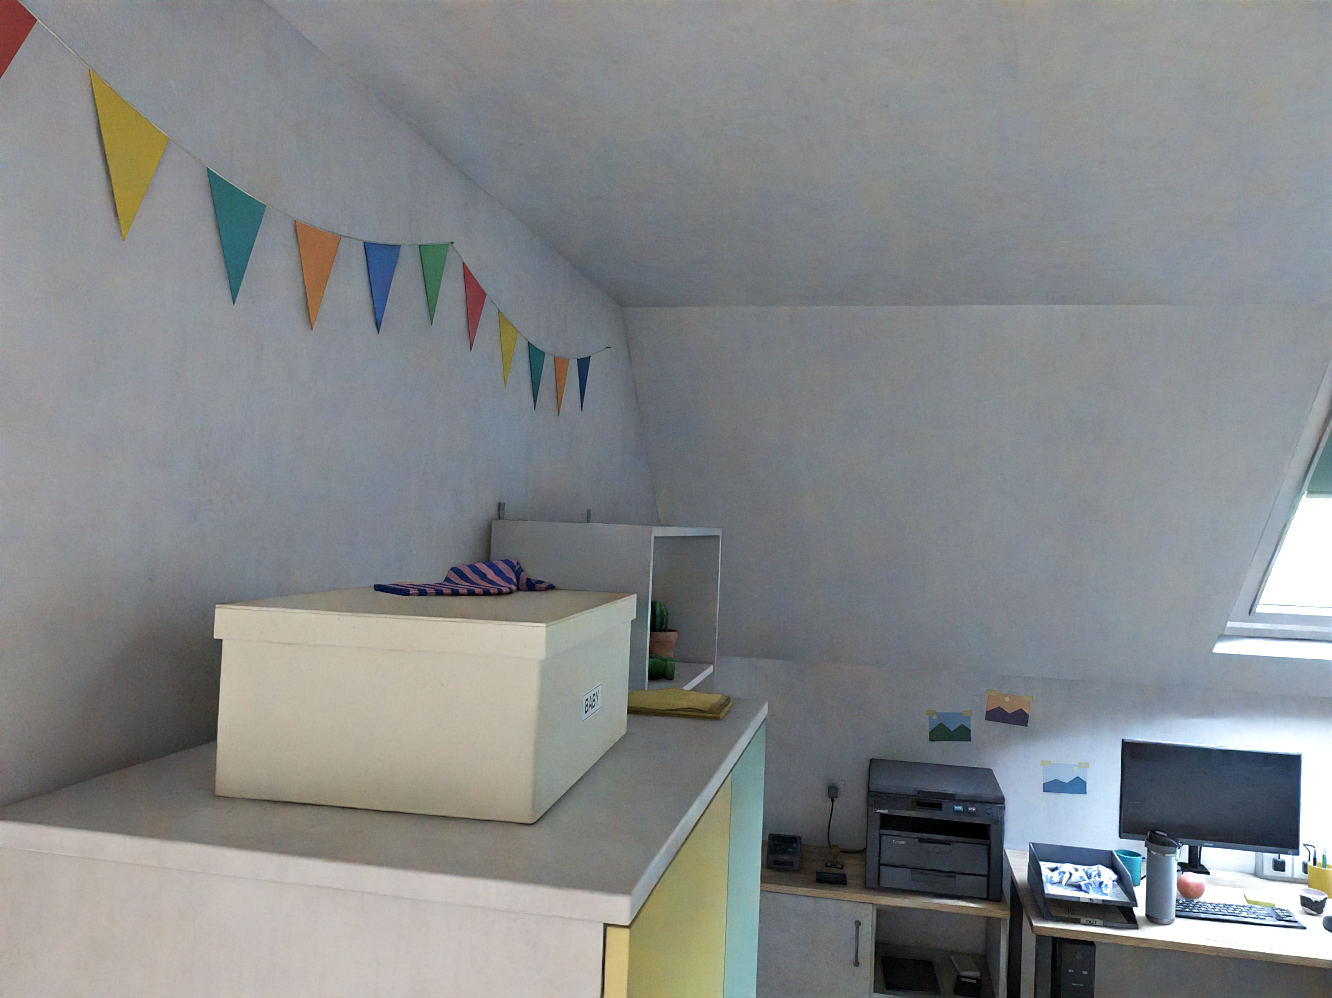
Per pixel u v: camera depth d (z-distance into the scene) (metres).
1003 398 2.831
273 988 0.770
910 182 1.740
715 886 1.098
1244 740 3.479
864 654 3.705
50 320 0.918
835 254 2.213
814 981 3.282
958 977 3.358
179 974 0.787
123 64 0.994
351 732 0.894
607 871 0.758
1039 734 3.616
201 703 1.141
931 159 1.629
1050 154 1.587
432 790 0.881
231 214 1.154
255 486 1.225
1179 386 2.707
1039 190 1.754
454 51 1.318
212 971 0.781
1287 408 2.695
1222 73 1.292
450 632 0.878
